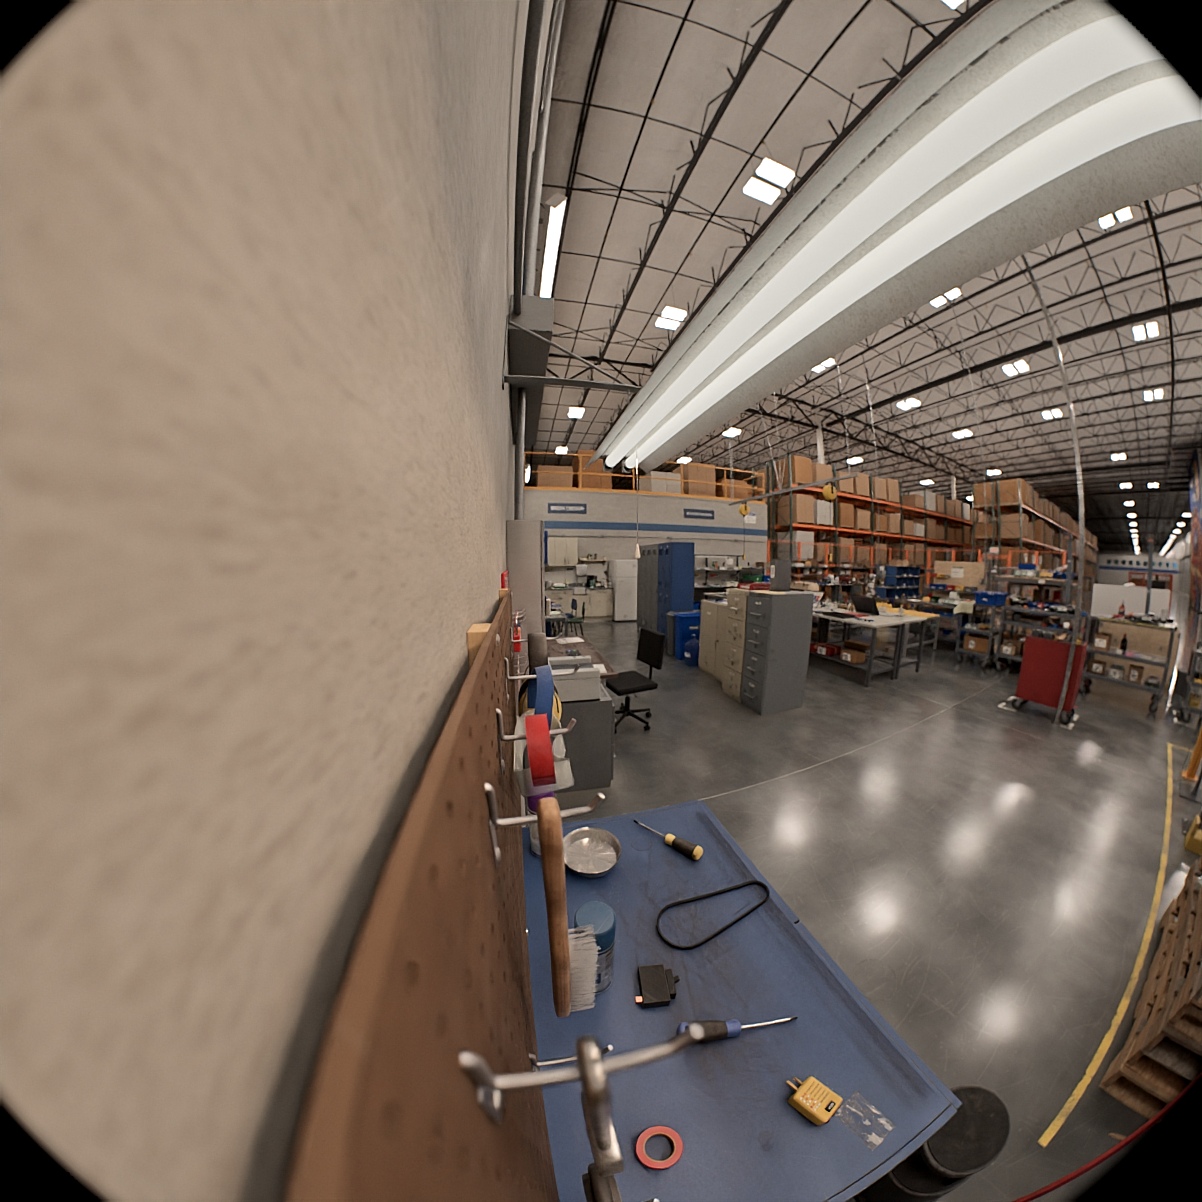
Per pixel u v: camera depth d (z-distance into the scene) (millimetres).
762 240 171
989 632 3583
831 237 153
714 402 450
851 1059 183
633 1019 328
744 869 631
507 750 368
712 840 740
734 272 207
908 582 9268
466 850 100
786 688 3290
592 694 2174
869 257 164
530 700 505
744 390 430
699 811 858
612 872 659
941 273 146
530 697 505
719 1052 255
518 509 1110
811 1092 150
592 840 753
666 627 6089
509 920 189
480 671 184
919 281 165
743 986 360
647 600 7025
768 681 3225
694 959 429
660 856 702
